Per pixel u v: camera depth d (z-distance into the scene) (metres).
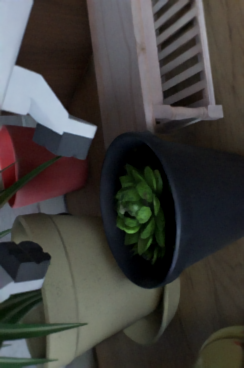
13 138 0.404
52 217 0.296
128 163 0.230
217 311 0.263
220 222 0.187
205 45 0.235
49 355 0.252
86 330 0.263
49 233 0.270
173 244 0.192
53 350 0.251
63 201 0.557
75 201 0.517
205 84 0.234
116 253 0.229
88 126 0.137
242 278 0.237
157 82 0.218
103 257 0.278
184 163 0.180
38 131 0.140
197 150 0.200
